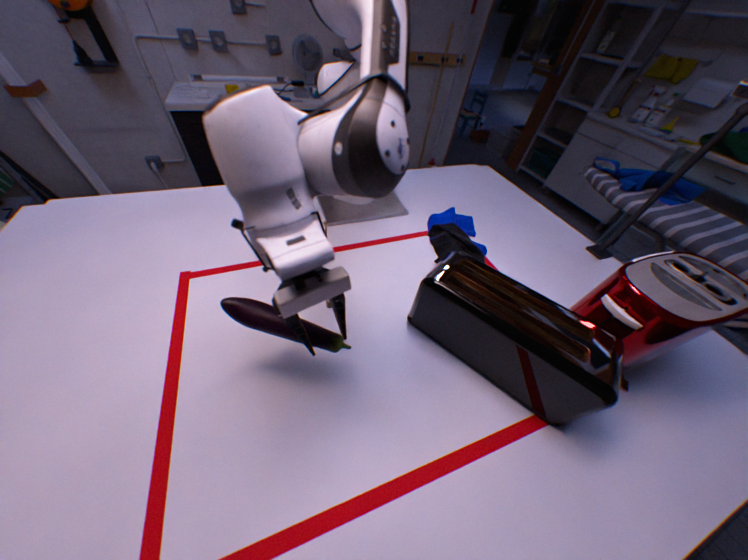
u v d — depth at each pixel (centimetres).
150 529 35.8
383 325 61.5
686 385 58.4
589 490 43.5
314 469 42.0
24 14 130.2
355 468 42.6
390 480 41.9
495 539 38.4
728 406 55.9
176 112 146.1
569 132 297.0
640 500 43.3
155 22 146.8
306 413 47.3
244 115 23.2
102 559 33.6
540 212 104.3
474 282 51.0
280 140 25.5
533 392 47.8
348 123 24.6
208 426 44.6
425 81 221.4
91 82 154.5
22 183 129.6
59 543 34.2
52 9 132.0
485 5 197.3
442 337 56.7
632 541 39.7
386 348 57.6
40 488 37.5
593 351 42.8
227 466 41.2
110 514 36.4
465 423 48.7
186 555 34.5
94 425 43.2
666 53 213.4
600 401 39.5
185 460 41.2
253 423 45.5
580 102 261.3
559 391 43.7
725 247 93.2
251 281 66.7
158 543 35.0
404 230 87.6
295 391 49.7
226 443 43.2
